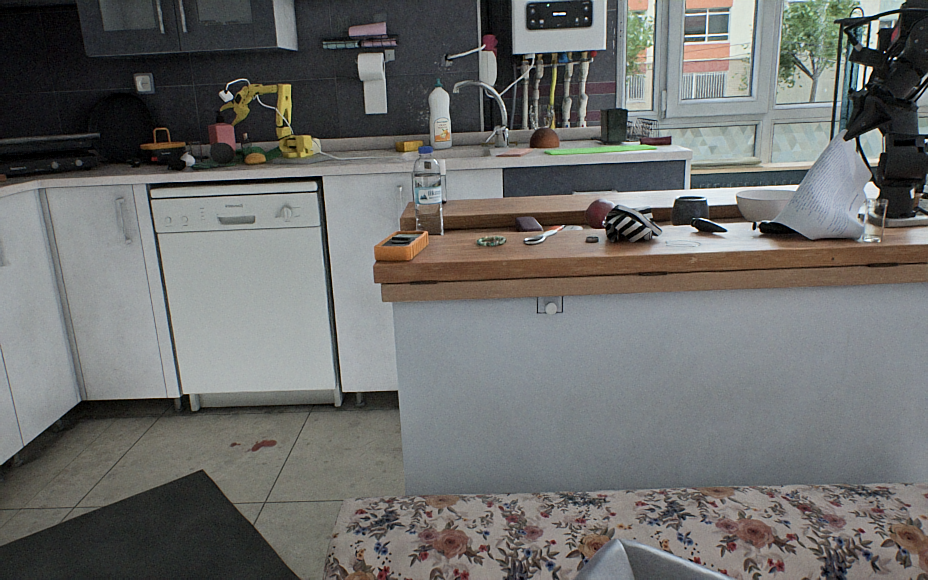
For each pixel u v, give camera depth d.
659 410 1.325
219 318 2.501
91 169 2.623
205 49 2.515
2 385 2.182
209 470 2.256
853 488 1.207
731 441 1.338
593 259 1.221
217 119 2.761
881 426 1.322
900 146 1.310
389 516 1.192
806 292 1.255
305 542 1.871
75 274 2.475
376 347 2.520
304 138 2.482
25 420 2.286
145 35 2.507
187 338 2.525
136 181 2.359
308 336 2.511
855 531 1.092
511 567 1.086
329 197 2.376
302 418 2.587
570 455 1.355
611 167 2.324
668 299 1.265
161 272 2.480
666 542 1.094
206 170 2.383
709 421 1.328
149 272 2.466
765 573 1.059
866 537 1.082
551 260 1.224
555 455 1.356
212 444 2.425
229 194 2.379
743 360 1.293
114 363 2.564
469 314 1.283
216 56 2.829
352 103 2.865
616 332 1.285
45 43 2.832
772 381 1.303
